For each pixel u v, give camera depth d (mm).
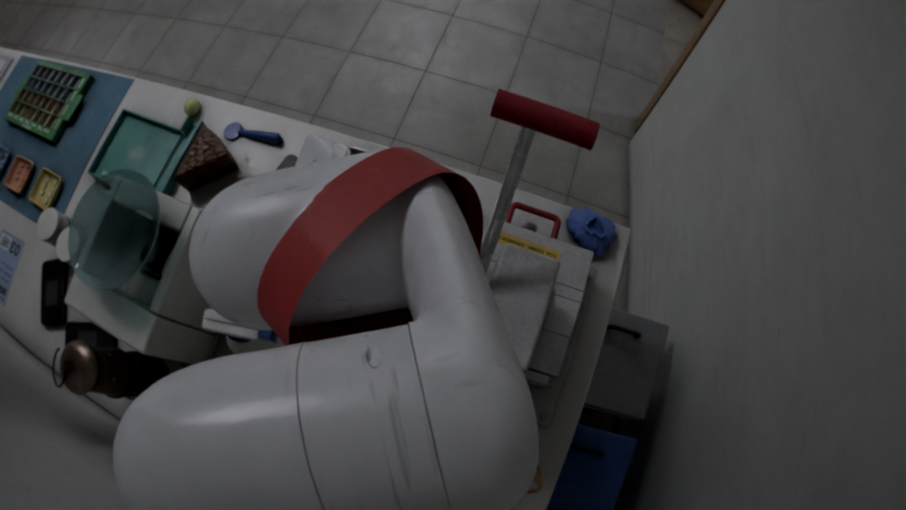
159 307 540
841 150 638
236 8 2052
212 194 813
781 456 679
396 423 153
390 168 236
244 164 832
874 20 515
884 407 460
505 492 157
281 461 146
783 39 808
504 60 1979
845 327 591
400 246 226
